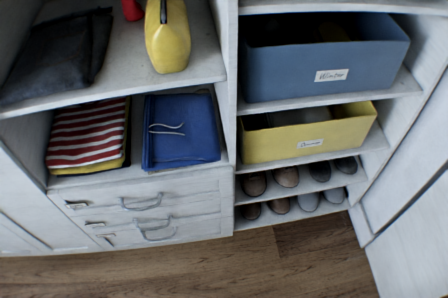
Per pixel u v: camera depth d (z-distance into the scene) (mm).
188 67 669
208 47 710
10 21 694
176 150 889
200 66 670
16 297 1223
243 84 747
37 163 818
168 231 1231
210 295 1286
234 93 684
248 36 924
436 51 715
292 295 1278
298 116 1043
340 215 1497
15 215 949
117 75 661
